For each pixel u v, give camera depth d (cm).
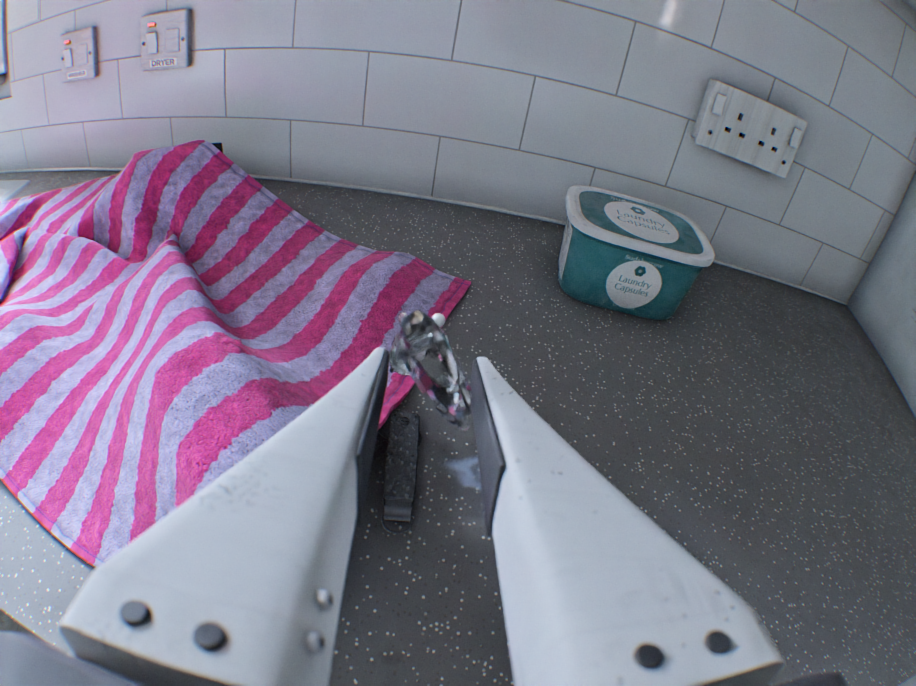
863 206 53.1
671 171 56.2
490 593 26.4
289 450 9.1
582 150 56.1
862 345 56.0
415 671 22.1
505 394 13.5
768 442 38.7
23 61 45.3
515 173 59.2
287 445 9.3
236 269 45.0
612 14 44.0
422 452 33.5
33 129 54.5
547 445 10.7
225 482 7.7
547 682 5.2
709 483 34.5
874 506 33.5
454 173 60.0
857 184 51.2
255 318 40.2
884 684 19.1
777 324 54.6
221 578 5.5
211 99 53.9
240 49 49.3
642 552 7.1
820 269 61.8
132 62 49.1
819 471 36.5
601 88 50.4
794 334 53.7
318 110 55.1
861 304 61.1
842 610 25.3
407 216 58.1
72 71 47.6
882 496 34.5
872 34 35.9
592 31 45.8
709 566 28.8
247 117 55.8
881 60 37.8
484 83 51.7
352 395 12.2
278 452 9.0
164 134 57.2
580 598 6.1
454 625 24.6
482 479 12.0
